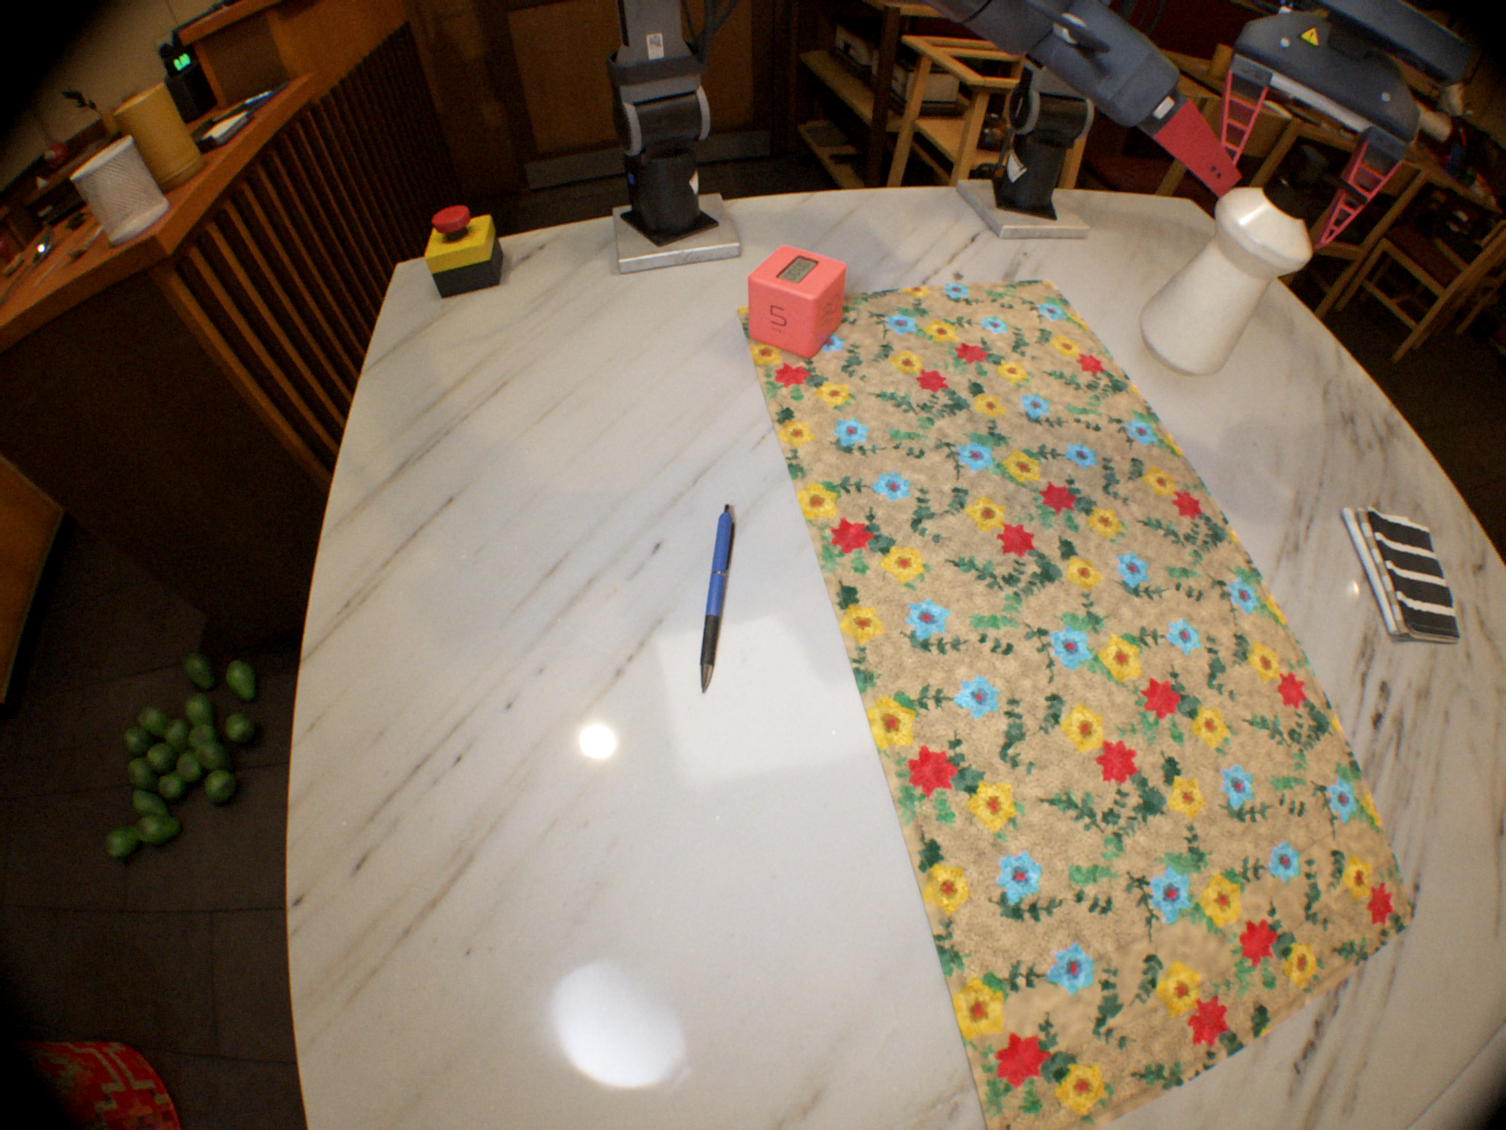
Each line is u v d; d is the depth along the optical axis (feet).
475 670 1.222
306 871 0.989
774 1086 0.854
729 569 1.354
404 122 3.761
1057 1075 0.838
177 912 2.804
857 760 1.146
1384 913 0.918
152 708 3.260
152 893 2.834
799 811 1.096
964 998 0.916
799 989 0.939
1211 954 0.924
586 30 5.513
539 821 1.073
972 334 1.774
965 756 1.137
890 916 1.001
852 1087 0.853
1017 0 0.610
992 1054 0.865
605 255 2.003
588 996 0.921
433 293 1.919
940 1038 0.892
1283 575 1.370
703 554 1.373
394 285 1.964
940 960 0.955
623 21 1.359
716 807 1.098
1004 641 1.260
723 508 1.438
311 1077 0.788
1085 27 0.592
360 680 1.201
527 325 1.800
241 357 1.966
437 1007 0.889
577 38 5.569
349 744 1.128
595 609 1.300
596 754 1.142
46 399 1.593
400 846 1.032
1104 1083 0.823
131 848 2.863
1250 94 0.838
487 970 0.931
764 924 0.994
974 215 2.206
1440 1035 0.754
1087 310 1.899
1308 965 0.888
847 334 1.753
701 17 5.690
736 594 1.323
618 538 1.392
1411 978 0.841
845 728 1.177
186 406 1.972
